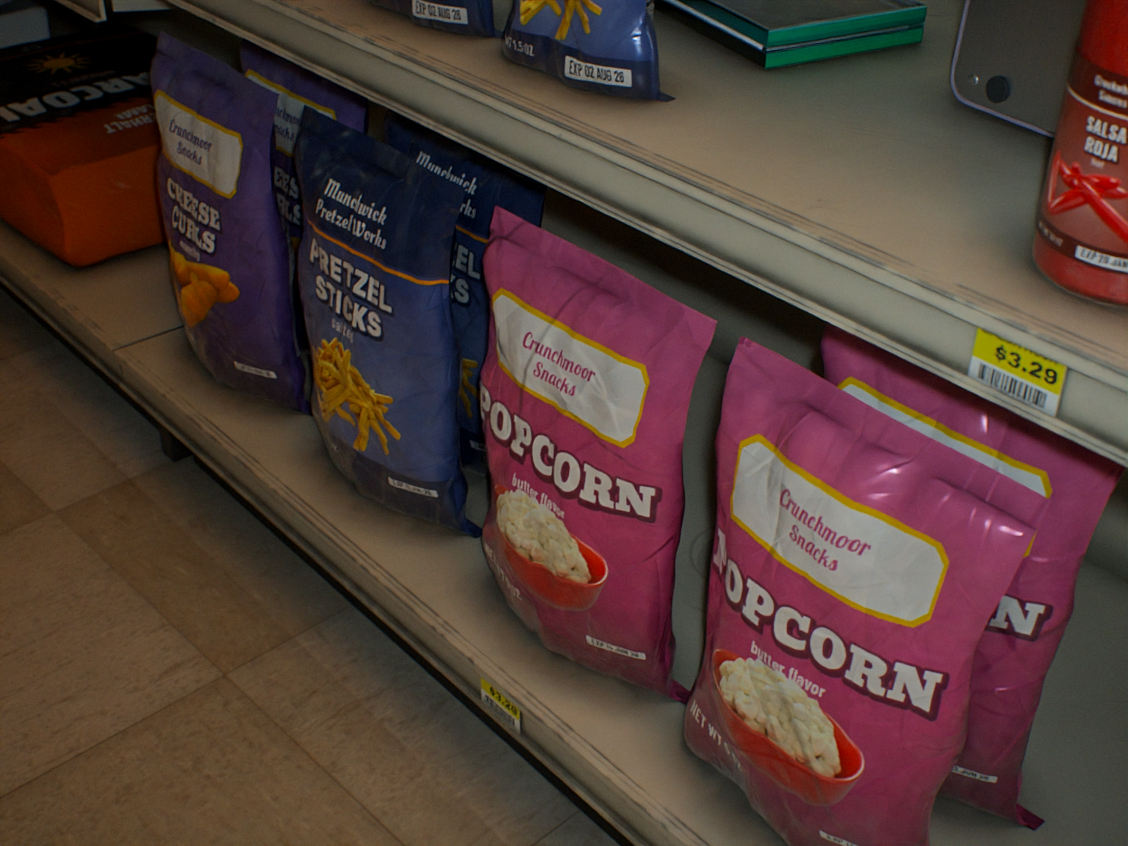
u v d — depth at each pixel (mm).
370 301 992
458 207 921
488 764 1078
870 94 782
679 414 803
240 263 1144
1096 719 918
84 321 1348
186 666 1165
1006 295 583
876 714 723
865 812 751
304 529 1117
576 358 833
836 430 704
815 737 754
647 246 1335
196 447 1235
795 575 726
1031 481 723
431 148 1039
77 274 1429
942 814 850
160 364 1282
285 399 1210
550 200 1426
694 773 875
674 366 792
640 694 933
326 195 1003
